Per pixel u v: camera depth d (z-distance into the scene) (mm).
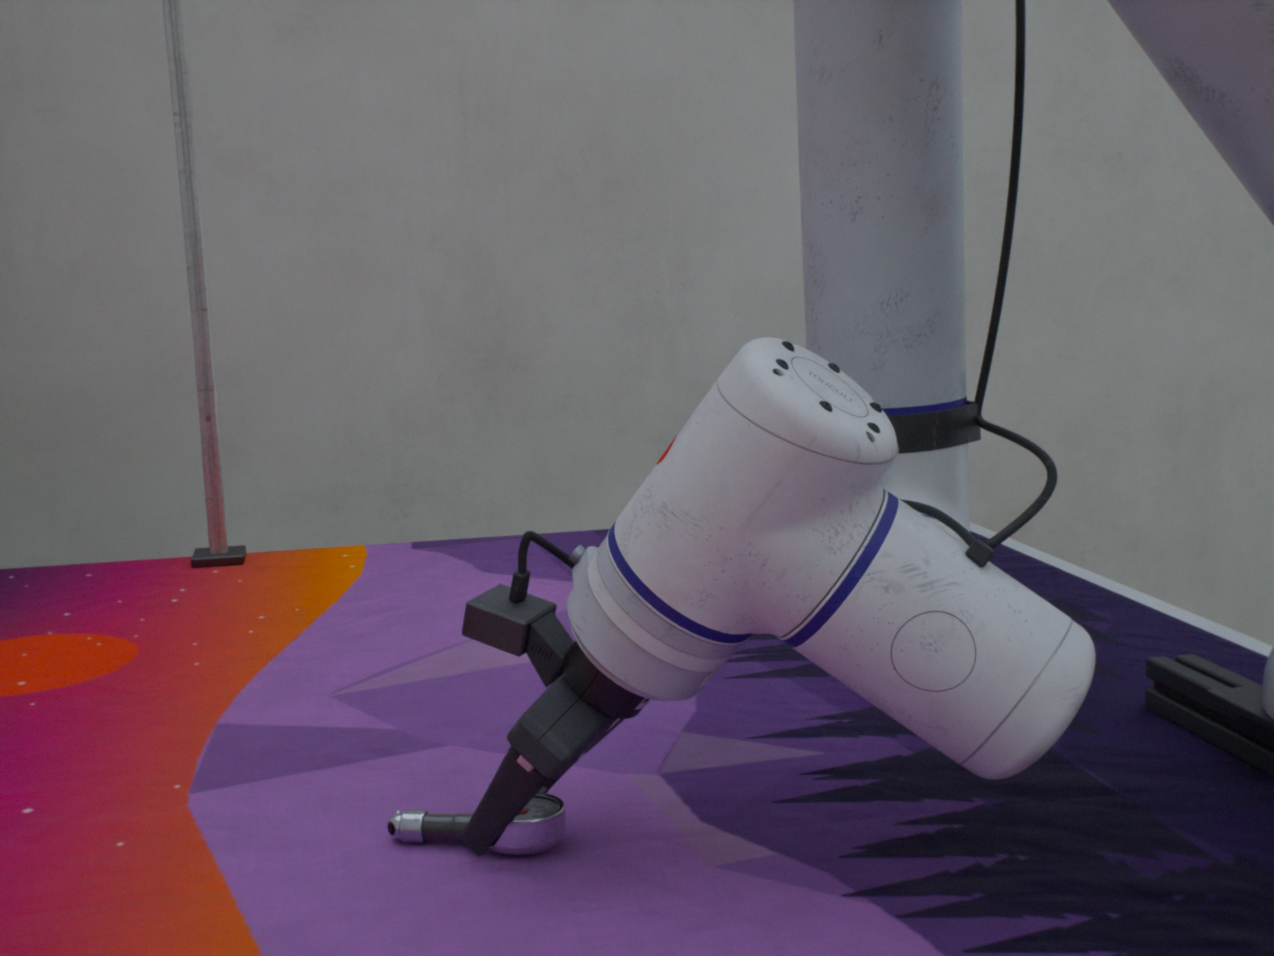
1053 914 778
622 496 2163
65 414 1989
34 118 1919
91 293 1969
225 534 1683
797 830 889
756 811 919
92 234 1956
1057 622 744
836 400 723
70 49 1913
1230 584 2388
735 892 808
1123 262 2254
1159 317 2282
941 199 832
